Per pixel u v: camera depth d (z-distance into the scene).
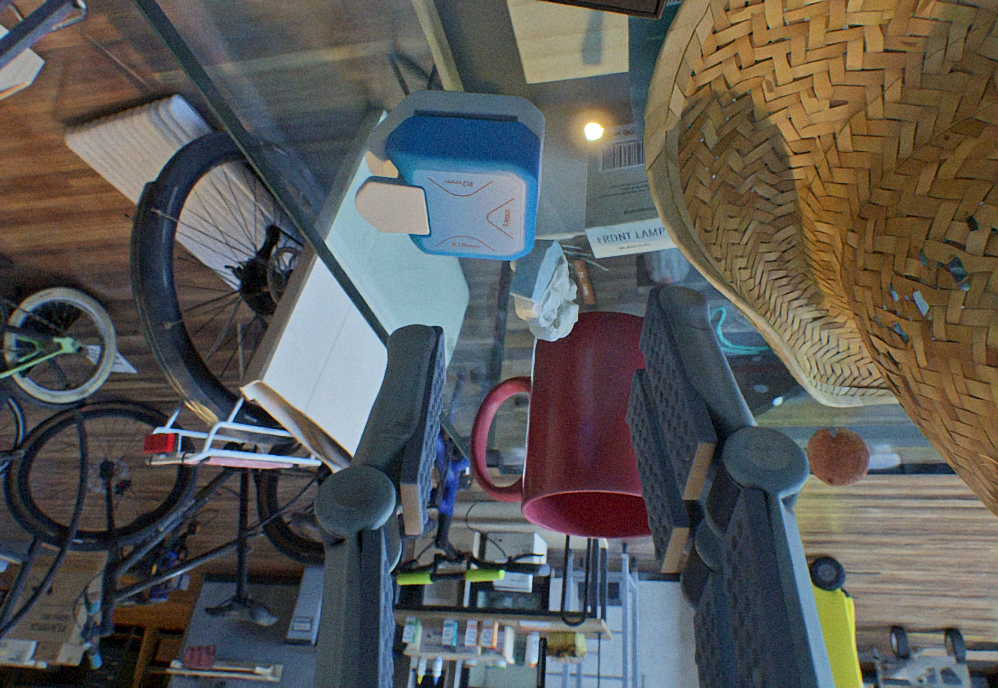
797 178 0.272
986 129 0.209
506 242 0.271
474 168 0.239
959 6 0.209
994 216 0.198
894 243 0.231
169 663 10.246
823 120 0.249
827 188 0.266
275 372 1.251
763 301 0.322
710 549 0.140
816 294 0.334
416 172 0.242
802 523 3.811
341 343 1.414
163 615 8.980
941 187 0.215
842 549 4.166
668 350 0.149
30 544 5.852
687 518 0.146
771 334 0.282
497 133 0.243
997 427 0.206
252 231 1.890
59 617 6.579
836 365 0.382
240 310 2.358
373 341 1.530
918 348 0.226
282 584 6.116
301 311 1.315
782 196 0.282
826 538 4.007
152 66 1.513
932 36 0.216
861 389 0.398
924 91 0.224
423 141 0.240
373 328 0.403
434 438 0.157
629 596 4.902
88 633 2.436
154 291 1.252
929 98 0.224
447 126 0.244
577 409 0.341
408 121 0.248
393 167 0.273
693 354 0.145
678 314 0.155
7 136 1.732
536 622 3.498
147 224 1.263
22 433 2.999
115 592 2.572
